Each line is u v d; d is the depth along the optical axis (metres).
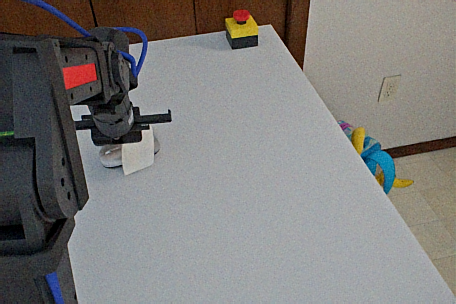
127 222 0.692
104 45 0.471
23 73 0.261
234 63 1.029
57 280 0.265
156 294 0.598
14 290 0.278
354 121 1.685
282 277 0.611
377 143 1.391
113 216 0.701
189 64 1.032
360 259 0.629
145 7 1.207
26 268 0.255
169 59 1.052
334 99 1.583
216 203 0.715
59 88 0.270
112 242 0.664
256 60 1.036
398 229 0.665
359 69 1.512
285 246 0.649
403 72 1.567
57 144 0.267
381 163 1.321
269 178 0.752
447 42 1.516
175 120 0.878
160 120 0.670
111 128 0.613
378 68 1.528
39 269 0.256
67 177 0.280
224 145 0.818
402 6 1.374
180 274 0.620
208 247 0.652
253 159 0.788
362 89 1.580
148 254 0.646
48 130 0.259
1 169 0.254
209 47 1.088
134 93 0.952
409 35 1.459
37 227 0.262
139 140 0.673
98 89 0.440
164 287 0.606
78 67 0.380
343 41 1.417
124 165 0.748
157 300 0.592
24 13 1.146
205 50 1.078
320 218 0.685
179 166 0.781
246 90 0.947
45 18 1.167
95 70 0.437
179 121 0.875
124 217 0.699
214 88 0.956
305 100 0.913
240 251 0.645
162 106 0.914
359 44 1.439
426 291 0.589
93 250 0.655
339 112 1.634
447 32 1.486
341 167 0.766
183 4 1.225
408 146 1.847
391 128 1.761
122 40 0.579
